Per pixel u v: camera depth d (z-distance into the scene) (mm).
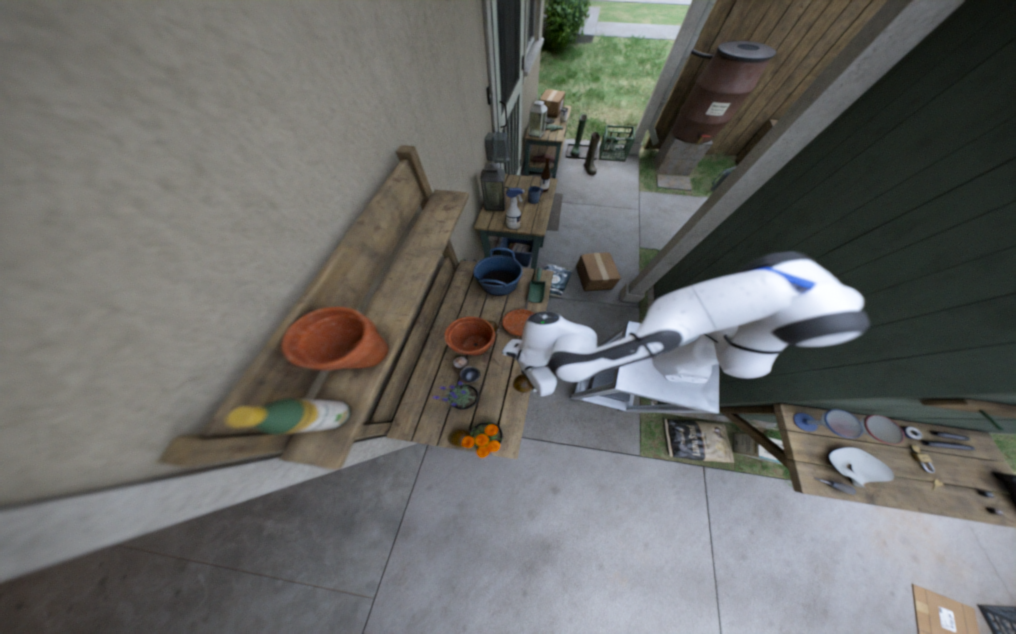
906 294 680
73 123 261
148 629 1261
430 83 851
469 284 1212
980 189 598
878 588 1334
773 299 365
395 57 674
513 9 1593
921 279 659
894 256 721
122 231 305
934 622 1271
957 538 1430
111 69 276
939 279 629
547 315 561
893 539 1427
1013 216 547
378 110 655
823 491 828
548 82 4058
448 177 1130
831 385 802
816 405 913
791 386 919
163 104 315
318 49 480
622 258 2378
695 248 1710
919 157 712
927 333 630
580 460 1606
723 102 2258
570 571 1363
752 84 2164
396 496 1517
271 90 421
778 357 990
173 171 335
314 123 502
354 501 1505
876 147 819
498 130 1649
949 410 705
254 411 351
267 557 1388
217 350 424
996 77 609
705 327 419
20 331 257
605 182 2902
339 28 511
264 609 1294
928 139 702
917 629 1264
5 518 259
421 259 723
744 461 1616
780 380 963
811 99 786
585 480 1556
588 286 2112
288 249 504
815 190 986
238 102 384
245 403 425
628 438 1665
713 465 1598
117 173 293
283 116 447
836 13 2019
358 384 558
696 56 2282
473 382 935
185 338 381
